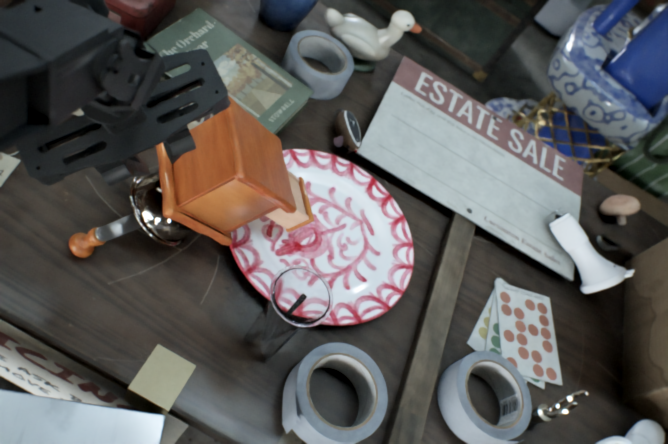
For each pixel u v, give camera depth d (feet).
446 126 3.210
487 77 8.278
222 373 2.071
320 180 2.680
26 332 1.922
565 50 4.774
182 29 2.753
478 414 2.232
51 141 1.364
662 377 2.609
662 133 7.583
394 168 2.868
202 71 1.382
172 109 1.357
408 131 3.058
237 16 3.109
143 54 1.169
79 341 1.936
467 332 2.610
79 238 2.037
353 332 2.374
